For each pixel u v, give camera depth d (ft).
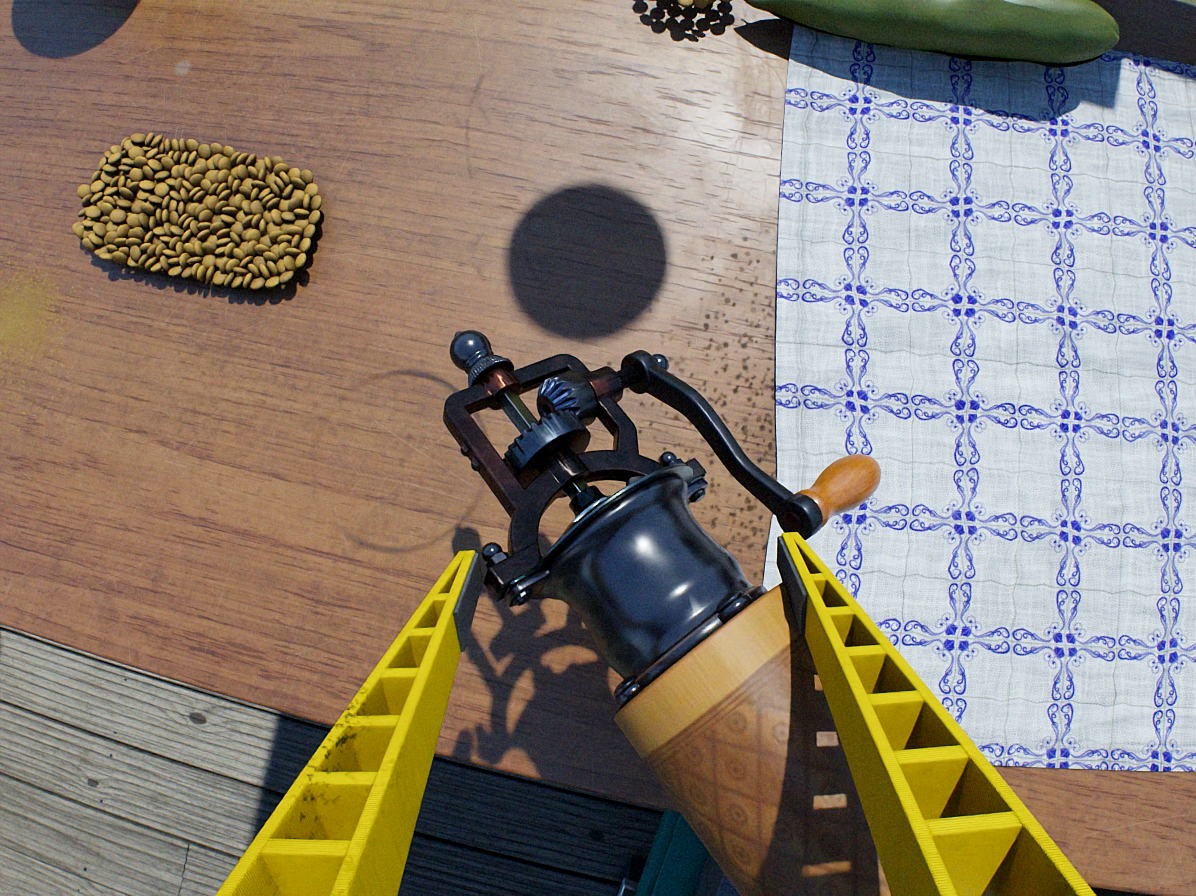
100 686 3.755
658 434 1.013
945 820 0.303
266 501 1.022
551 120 1.088
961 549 0.967
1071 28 0.943
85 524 1.029
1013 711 0.933
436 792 3.611
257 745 3.679
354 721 0.400
